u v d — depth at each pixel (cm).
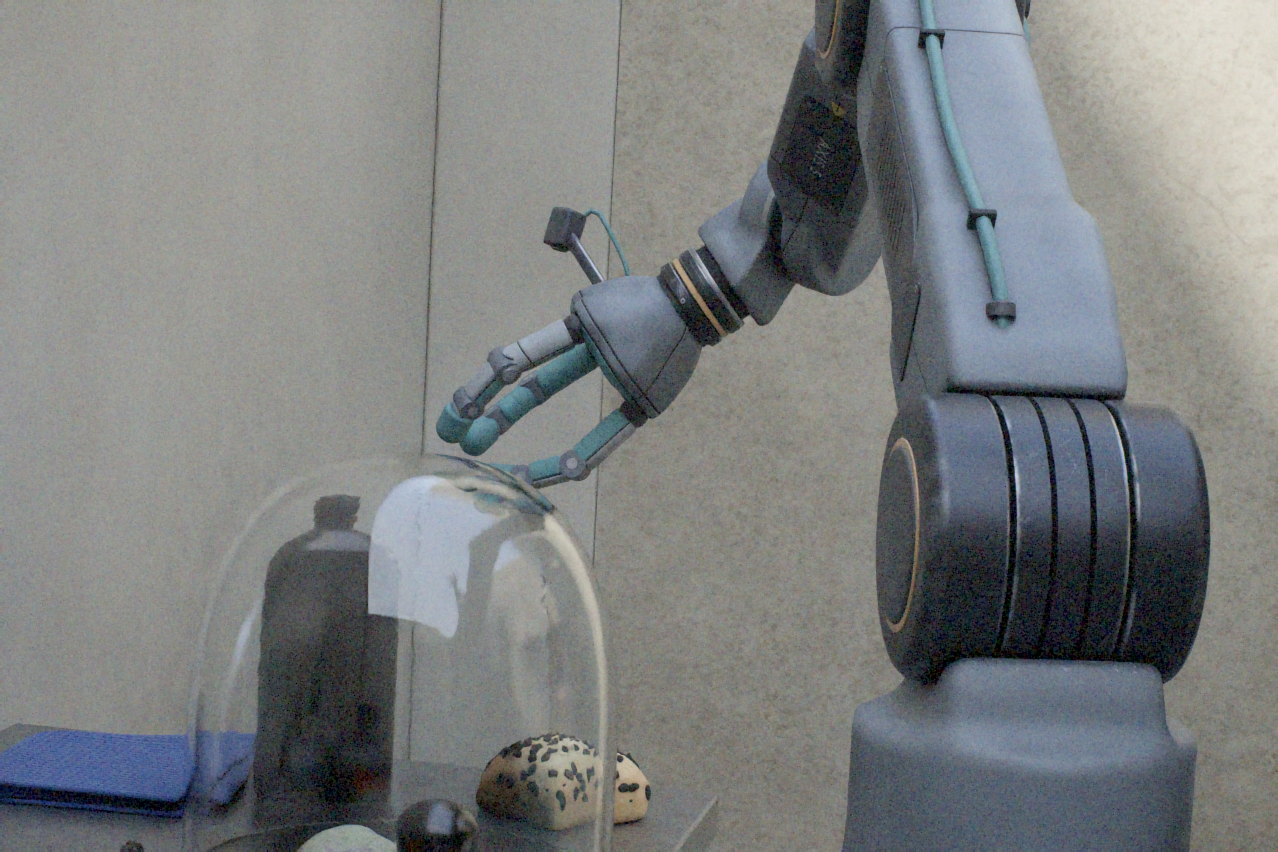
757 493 283.6
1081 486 103.7
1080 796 103.0
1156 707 104.8
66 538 198.0
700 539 285.3
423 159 283.4
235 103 226.5
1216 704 276.3
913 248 116.6
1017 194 117.3
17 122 184.5
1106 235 274.1
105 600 206.2
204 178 220.6
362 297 265.7
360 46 259.2
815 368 281.2
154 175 209.8
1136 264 273.7
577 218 170.3
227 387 229.6
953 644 104.3
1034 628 104.0
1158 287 273.5
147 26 206.2
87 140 196.5
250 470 236.8
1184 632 104.7
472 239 287.1
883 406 280.2
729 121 280.5
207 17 218.6
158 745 178.6
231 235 227.9
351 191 259.7
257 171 233.1
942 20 128.3
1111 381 109.5
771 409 282.5
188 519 222.6
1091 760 103.2
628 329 164.5
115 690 209.4
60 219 192.8
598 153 283.6
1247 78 269.9
